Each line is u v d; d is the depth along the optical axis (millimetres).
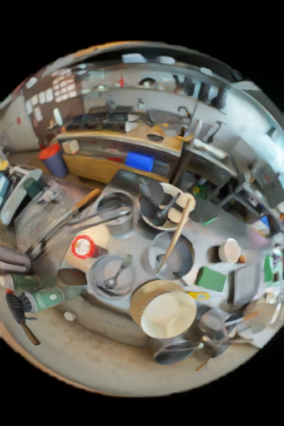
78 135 779
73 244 270
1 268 145
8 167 450
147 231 415
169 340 176
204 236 418
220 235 423
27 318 81
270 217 975
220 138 792
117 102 821
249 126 412
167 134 766
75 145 1018
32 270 309
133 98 740
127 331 252
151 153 935
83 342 161
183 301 251
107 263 356
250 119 328
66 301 278
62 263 339
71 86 490
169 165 980
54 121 1134
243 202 779
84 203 441
